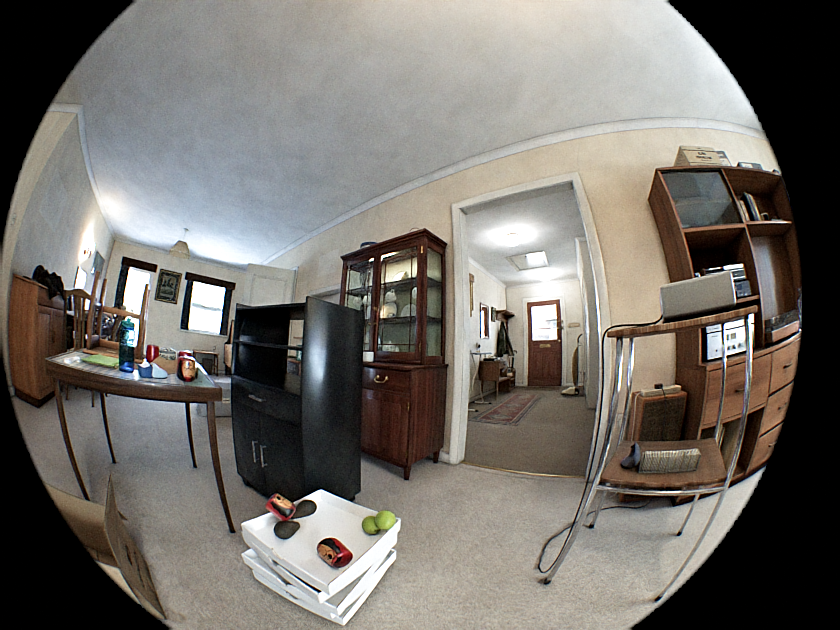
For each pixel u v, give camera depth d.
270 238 3.644
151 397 0.491
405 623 0.269
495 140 1.666
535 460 1.479
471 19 0.687
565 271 4.590
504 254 4.040
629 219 1.102
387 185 2.410
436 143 1.788
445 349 1.855
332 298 3.116
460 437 1.643
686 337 0.676
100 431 0.633
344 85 1.220
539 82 1.023
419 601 0.376
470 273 4.192
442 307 1.867
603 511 0.633
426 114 1.488
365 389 1.689
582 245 3.047
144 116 0.862
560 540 0.561
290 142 1.722
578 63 0.754
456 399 1.702
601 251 1.230
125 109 0.649
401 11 0.678
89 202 1.216
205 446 1.279
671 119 0.700
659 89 0.547
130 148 1.090
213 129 1.360
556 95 1.080
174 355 0.963
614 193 1.173
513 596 0.326
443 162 2.019
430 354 1.900
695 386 0.517
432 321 1.895
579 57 0.706
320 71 1.080
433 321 1.893
